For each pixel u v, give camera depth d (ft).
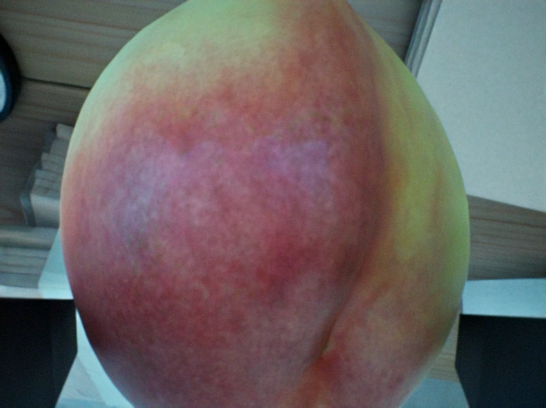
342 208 0.298
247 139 0.296
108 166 0.322
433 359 0.385
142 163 0.308
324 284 0.304
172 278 0.303
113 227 0.316
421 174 0.345
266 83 0.305
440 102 0.806
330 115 0.302
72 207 0.345
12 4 0.875
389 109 0.337
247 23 0.328
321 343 0.338
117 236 0.315
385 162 0.324
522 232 1.021
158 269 0.304
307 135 0.298
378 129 0.320
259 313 0.303
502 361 0.348
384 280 0.336
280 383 0.331
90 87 0.960
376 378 0.354
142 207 0.305
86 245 0.333
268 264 0.296
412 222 0.339
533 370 0.317
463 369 0.407
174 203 0.299
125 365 0.340
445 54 0.756
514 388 0.336
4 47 0.914
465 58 0.755
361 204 0.303
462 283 0.386
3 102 0.964
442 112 0.816
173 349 0.315
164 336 0.313
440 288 0.357
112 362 0.350
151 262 0.306
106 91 0.343
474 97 0.792
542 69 0.747
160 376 0.326
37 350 0.357
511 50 0.736
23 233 0.948
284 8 0.333
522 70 0.753
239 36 0.323
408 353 0.355
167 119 0.308
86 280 0.338
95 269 0.329
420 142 0.351
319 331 0.326
